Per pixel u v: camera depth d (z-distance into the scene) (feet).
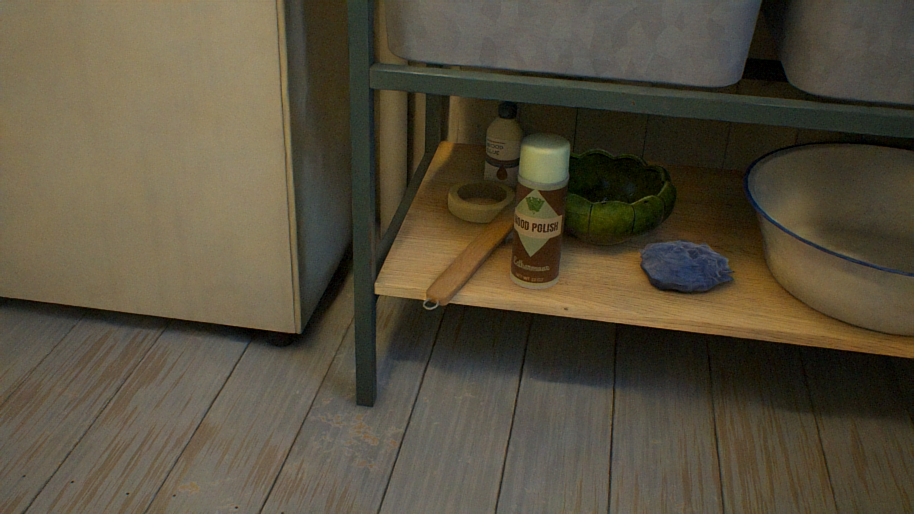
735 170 5.455
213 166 4.419
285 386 4.710
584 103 3.690
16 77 4.364
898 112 3.549
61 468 4.168
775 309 4.208
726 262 4.344
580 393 4.740
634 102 3.656
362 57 3.748
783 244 4.137
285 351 4.959
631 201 4.891
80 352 4.892
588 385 4.798
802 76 3.653
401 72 3.753
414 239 4.640
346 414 4.543
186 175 4.466
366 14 3.662
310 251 4.792
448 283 4.211
